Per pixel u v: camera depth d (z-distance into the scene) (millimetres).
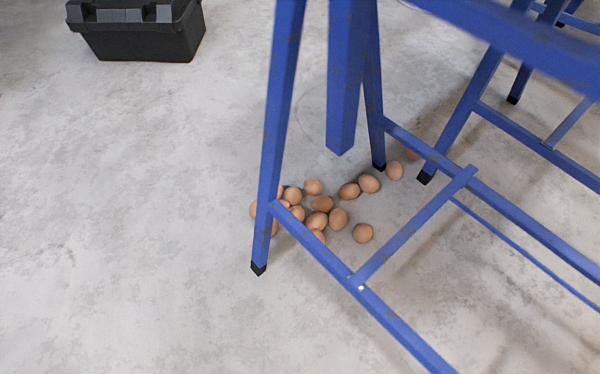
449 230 866
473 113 1072
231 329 754
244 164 989
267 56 1240
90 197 943
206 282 811
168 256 847
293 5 386
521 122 1049
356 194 895
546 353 709
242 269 825
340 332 746
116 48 1193
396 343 732
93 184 965
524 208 893
